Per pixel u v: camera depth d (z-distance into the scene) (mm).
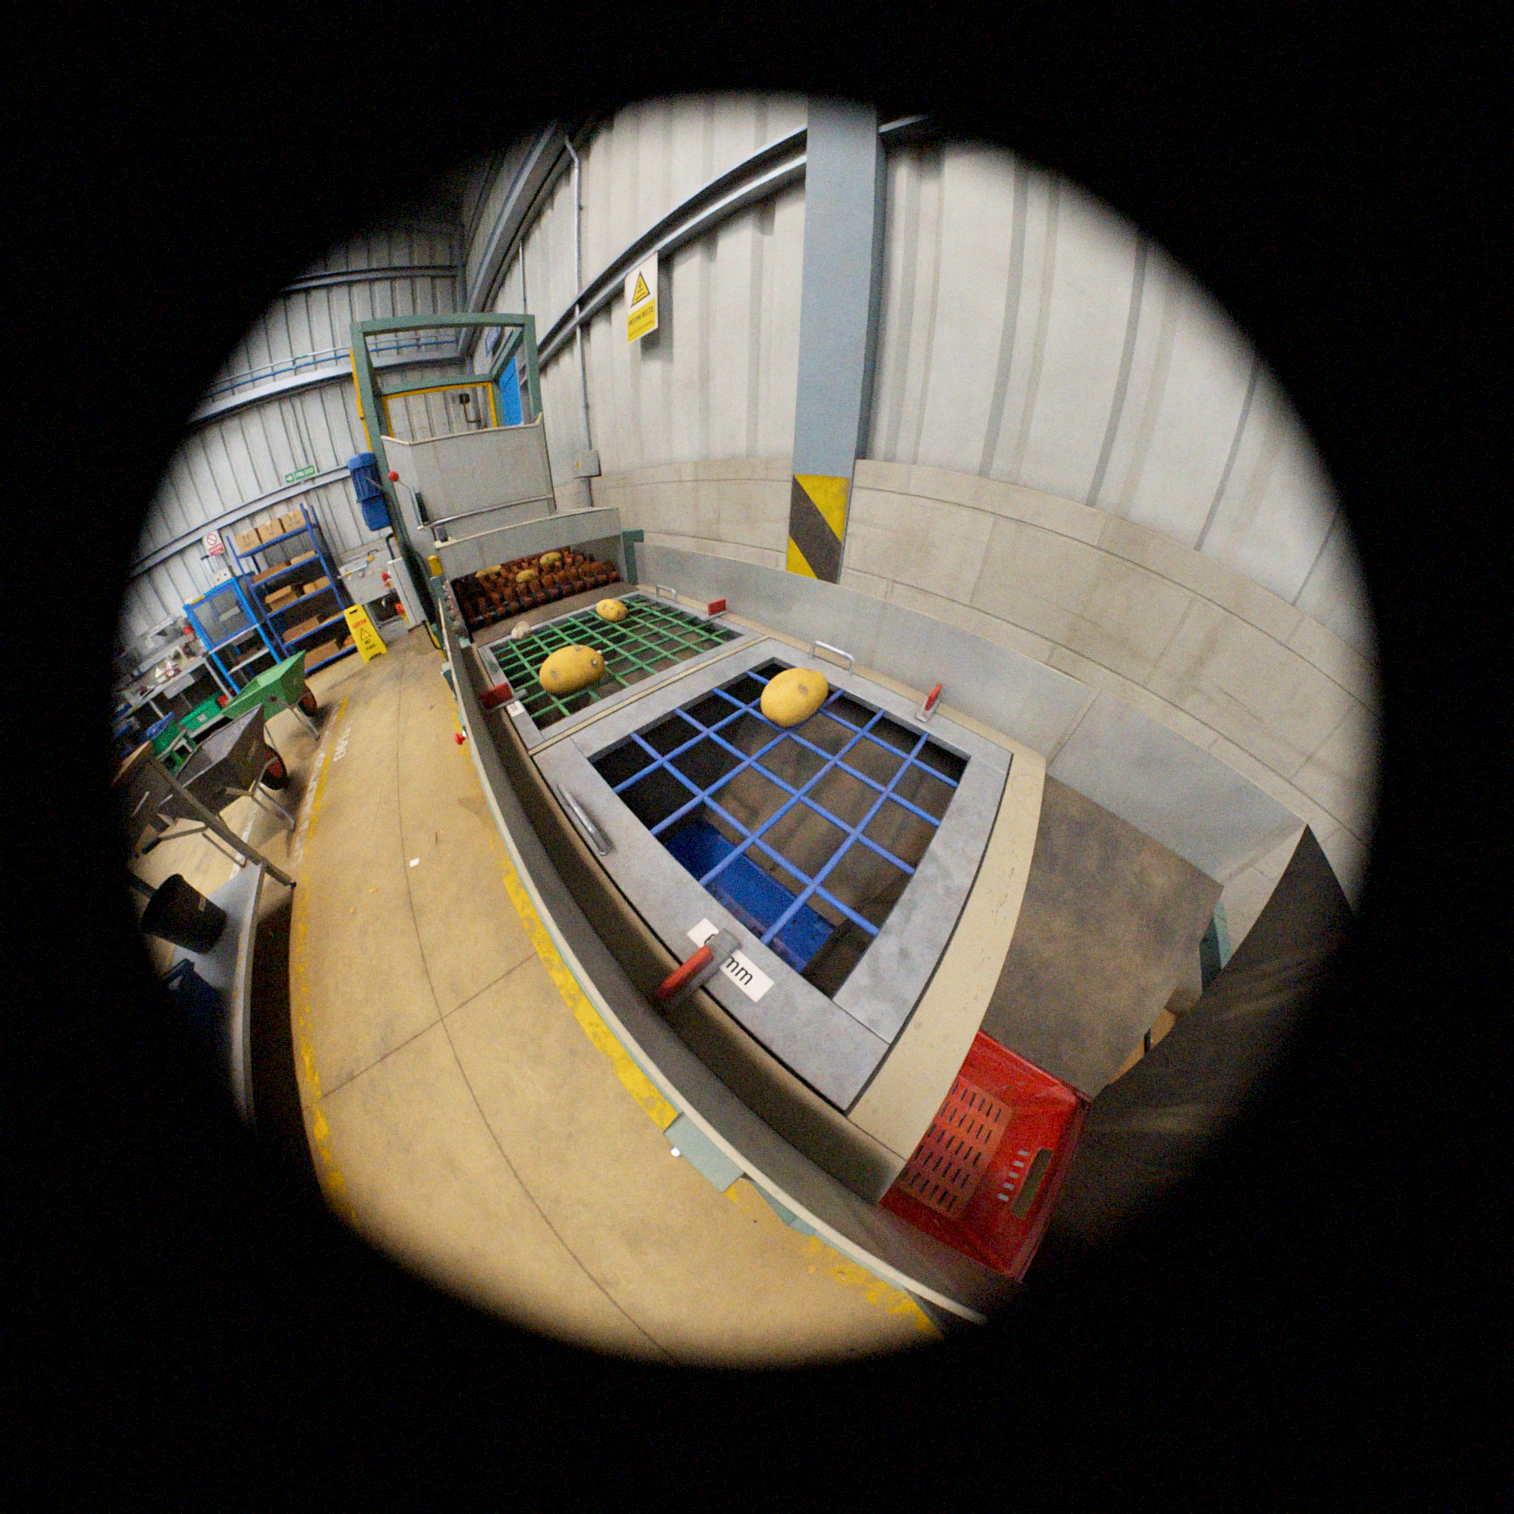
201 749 620
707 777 600
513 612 763
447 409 2409
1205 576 288
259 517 1330
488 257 855
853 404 601
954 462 579
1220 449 183
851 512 775
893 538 737
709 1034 179
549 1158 411
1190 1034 138
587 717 439
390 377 1682
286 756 1328
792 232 395
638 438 1232
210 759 663
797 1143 124
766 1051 180
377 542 2590
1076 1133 185
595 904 248
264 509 1341
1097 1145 134
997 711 427
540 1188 345
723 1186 95
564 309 998
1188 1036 139
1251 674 266
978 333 371
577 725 425
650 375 972
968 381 451
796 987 206
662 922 242
